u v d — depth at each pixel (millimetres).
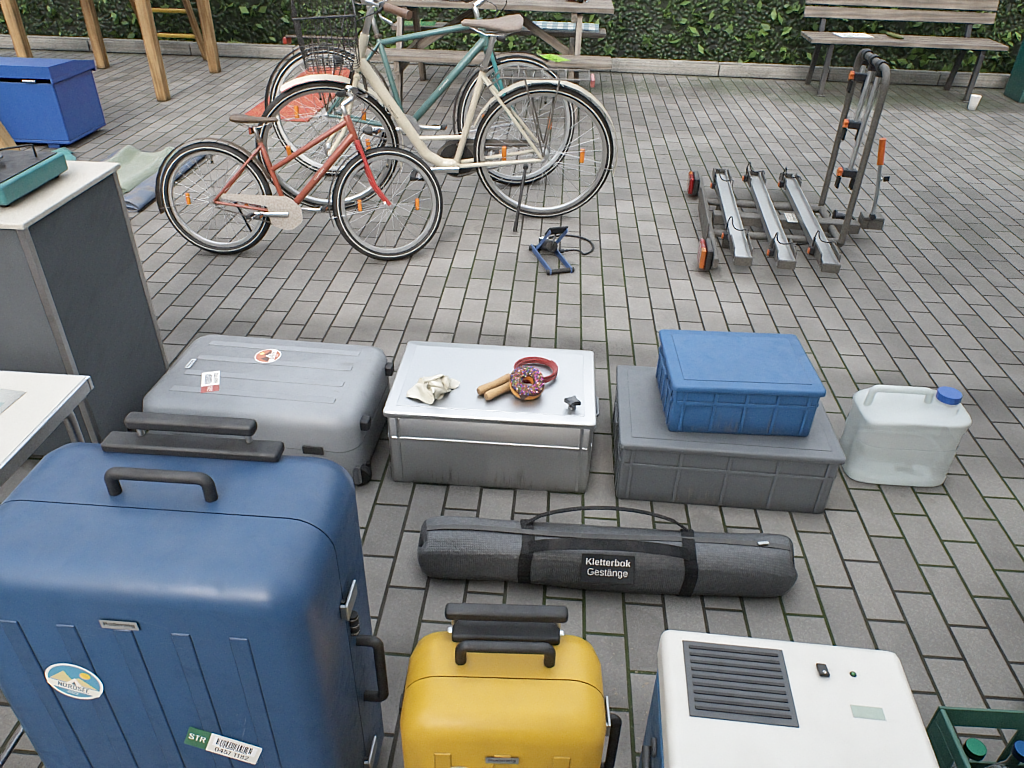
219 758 1153
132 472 1060
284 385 2234
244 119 3287
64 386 1432
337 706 1145
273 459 1150
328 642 1074
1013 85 6635
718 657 1292
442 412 2137
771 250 3459
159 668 1041
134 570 976
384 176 4013
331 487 1129
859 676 1272
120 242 2250
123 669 1048
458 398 2192
